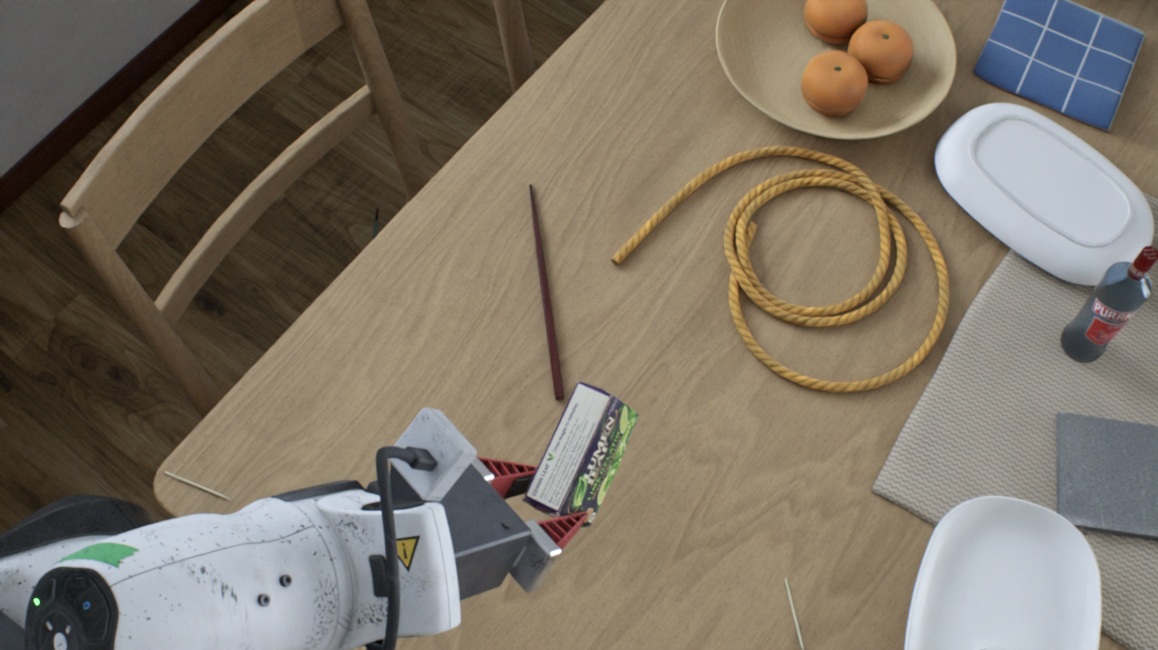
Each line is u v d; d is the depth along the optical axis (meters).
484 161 1.152
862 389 1.029
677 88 1.191
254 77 1.199
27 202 1.991
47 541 0.623
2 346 1.861
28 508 1.733
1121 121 1.169
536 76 1.200
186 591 0.535
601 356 1.053
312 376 1.048
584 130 1.168
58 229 1.964
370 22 1.250
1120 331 1.055
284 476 1.004
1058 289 1.076
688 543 0.973
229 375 1.832
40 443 1.782
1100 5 1.242
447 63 2.114
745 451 1.009
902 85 1.185
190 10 2.108
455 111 2.063
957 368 1.039
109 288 1.118
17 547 0.620
